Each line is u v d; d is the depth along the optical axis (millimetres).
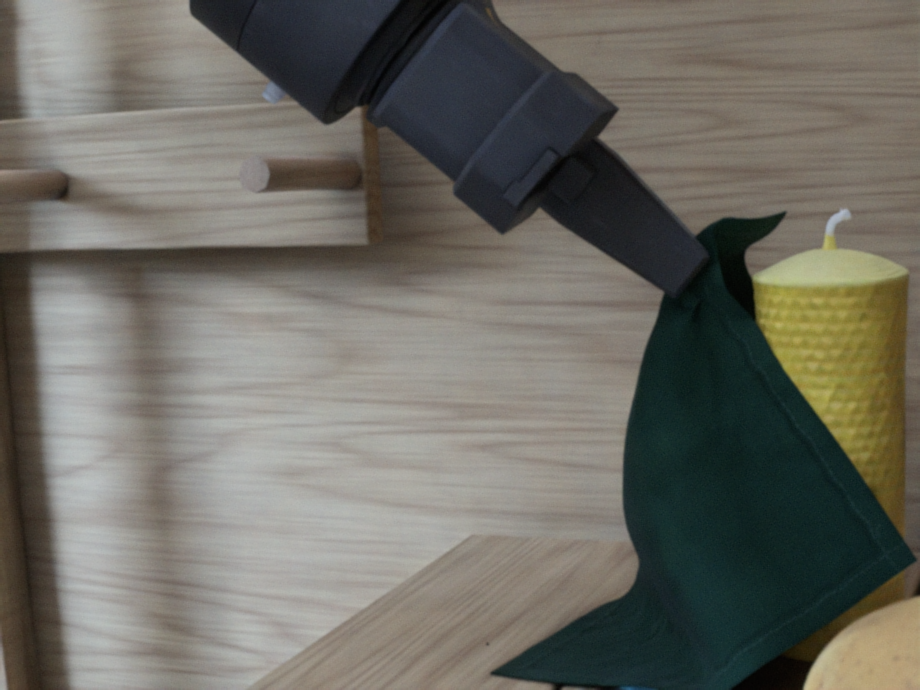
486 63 592
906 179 781
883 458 612
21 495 989
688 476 611
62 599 990
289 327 908
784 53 793
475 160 581
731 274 649
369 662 651
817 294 601
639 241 625
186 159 855
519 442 870
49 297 961
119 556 970
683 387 620
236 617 947
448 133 598
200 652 959
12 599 979
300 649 935
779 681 605
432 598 732
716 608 589
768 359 617
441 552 895
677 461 613
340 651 665
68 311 958
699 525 603
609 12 820
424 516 895
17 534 985
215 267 919
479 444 878
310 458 915
